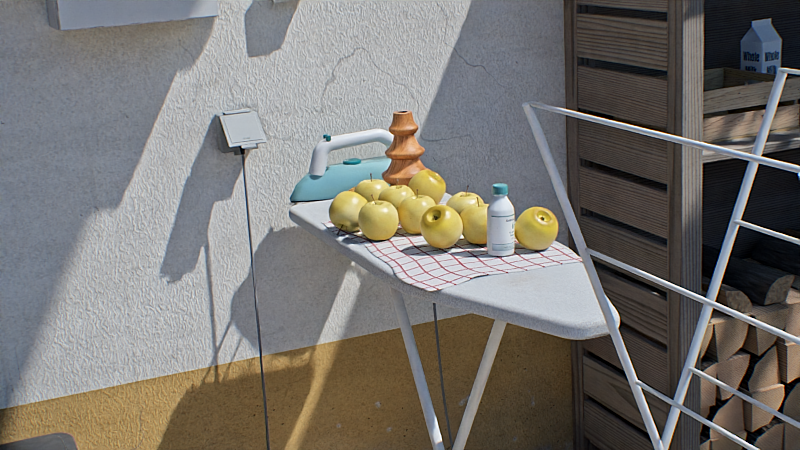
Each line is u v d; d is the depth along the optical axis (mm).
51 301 2547
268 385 2795
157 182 2583
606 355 2954
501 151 2908
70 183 2509
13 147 2447
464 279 1964
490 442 3083
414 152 2499
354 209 2259
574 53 2868
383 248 2175
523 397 3094
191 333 2690
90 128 2501
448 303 1919
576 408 3133
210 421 2756
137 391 2669
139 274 2612
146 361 2662
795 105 2751
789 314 2849
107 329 2610
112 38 2479
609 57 2735
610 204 2828
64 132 2481
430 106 2805
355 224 2268
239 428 2789
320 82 2683
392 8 2713
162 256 2624
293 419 2840
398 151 2501
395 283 2019
